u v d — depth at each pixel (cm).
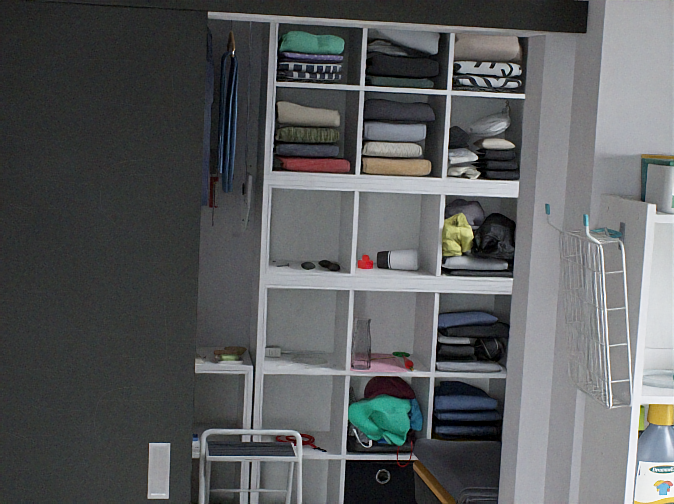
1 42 271.1
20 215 276.3
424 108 492.1
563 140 298.1
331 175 487.3
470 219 508.8
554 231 300.7
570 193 296.0
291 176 485.2
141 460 287.0
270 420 534.8
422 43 486.4
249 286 527.9
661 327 286.8
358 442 508.8
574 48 295.7
